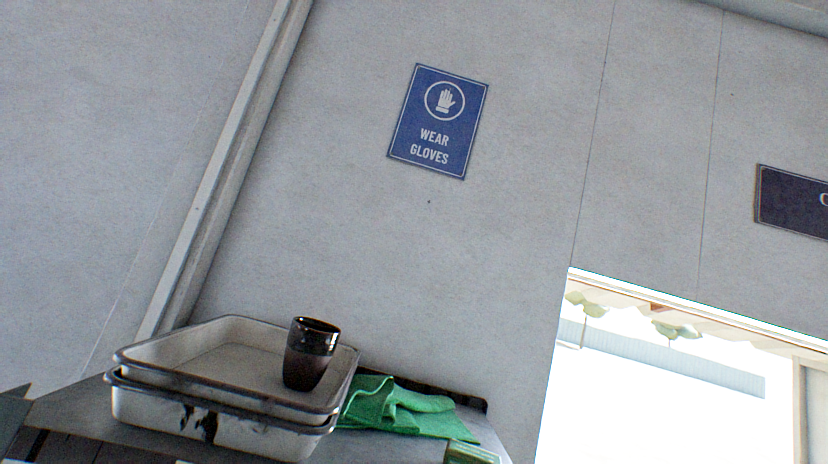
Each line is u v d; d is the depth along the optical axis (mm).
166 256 822
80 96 959
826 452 1702
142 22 1014
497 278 952
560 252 979
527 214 993
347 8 1076
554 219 997
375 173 982
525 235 981
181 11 1031
